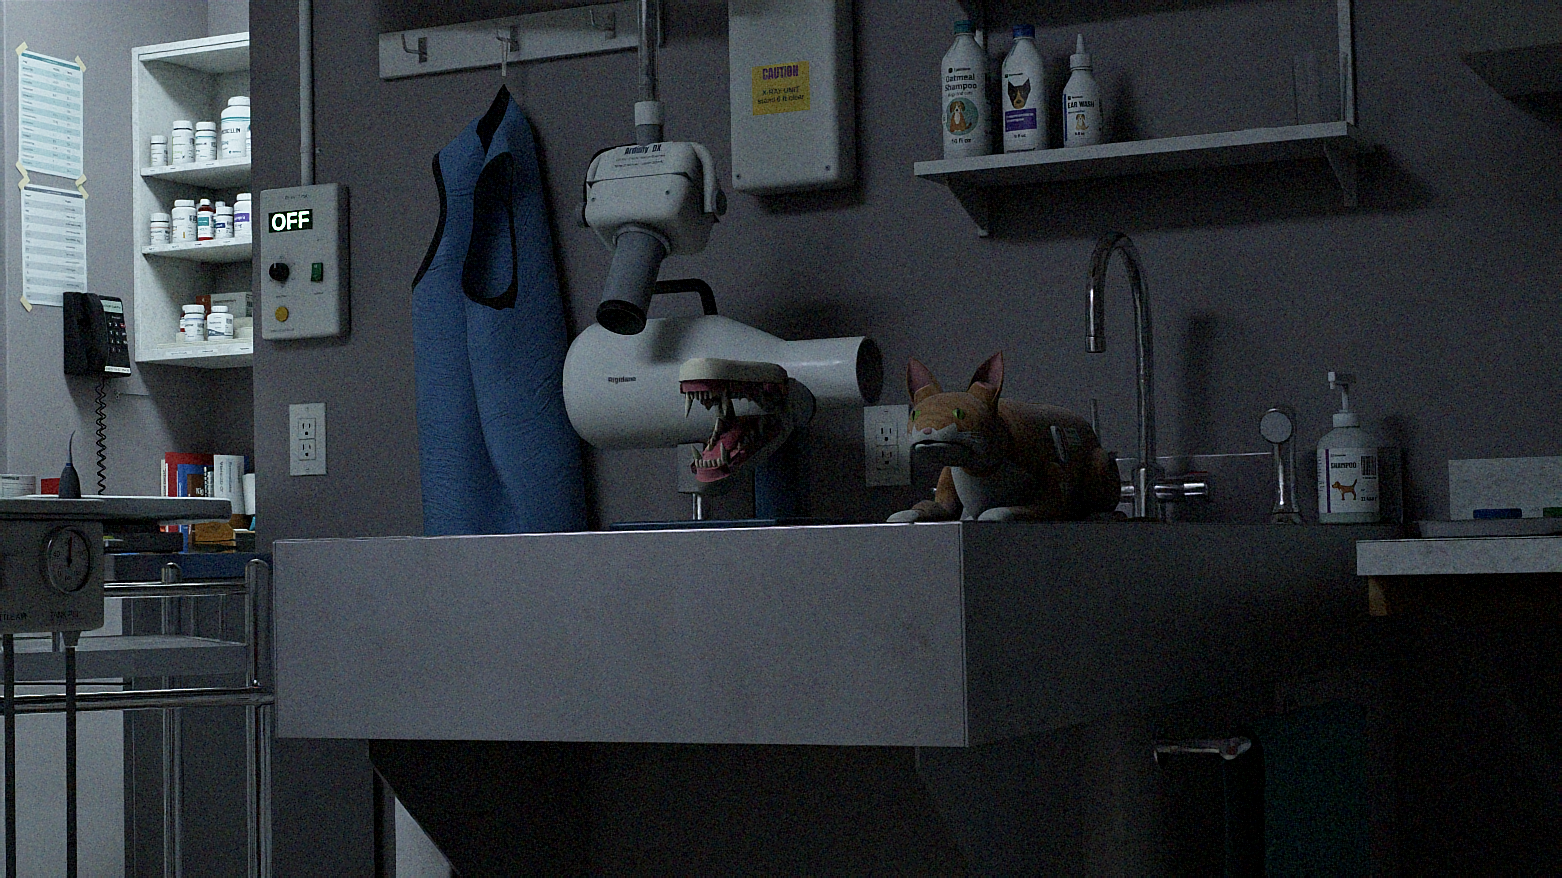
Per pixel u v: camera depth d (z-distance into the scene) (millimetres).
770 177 3540
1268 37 3308
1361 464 3112
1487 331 3172
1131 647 2164
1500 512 3048
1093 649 2072
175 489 6171
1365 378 3237
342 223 3926
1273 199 3298
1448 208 3198
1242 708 2594
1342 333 3252
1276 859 2218
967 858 1959
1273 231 3297
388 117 3919
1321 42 3277
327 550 2063
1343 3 3255
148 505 3764
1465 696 3169
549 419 3651
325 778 3742
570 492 3658
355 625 2049
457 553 2008
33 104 5826
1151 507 3233
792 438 2222
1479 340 3176
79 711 2409
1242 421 3306
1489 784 3152
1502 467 3141
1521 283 3155
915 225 3521
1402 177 3225
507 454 3628
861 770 2297
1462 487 3161
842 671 1856
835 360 3217
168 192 6220
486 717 1991
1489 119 3179
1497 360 3165
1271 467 3271
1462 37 2892
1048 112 3353
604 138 3747
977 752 1984
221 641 2715
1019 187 3455
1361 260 3245
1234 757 2168
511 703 1981
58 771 3390
